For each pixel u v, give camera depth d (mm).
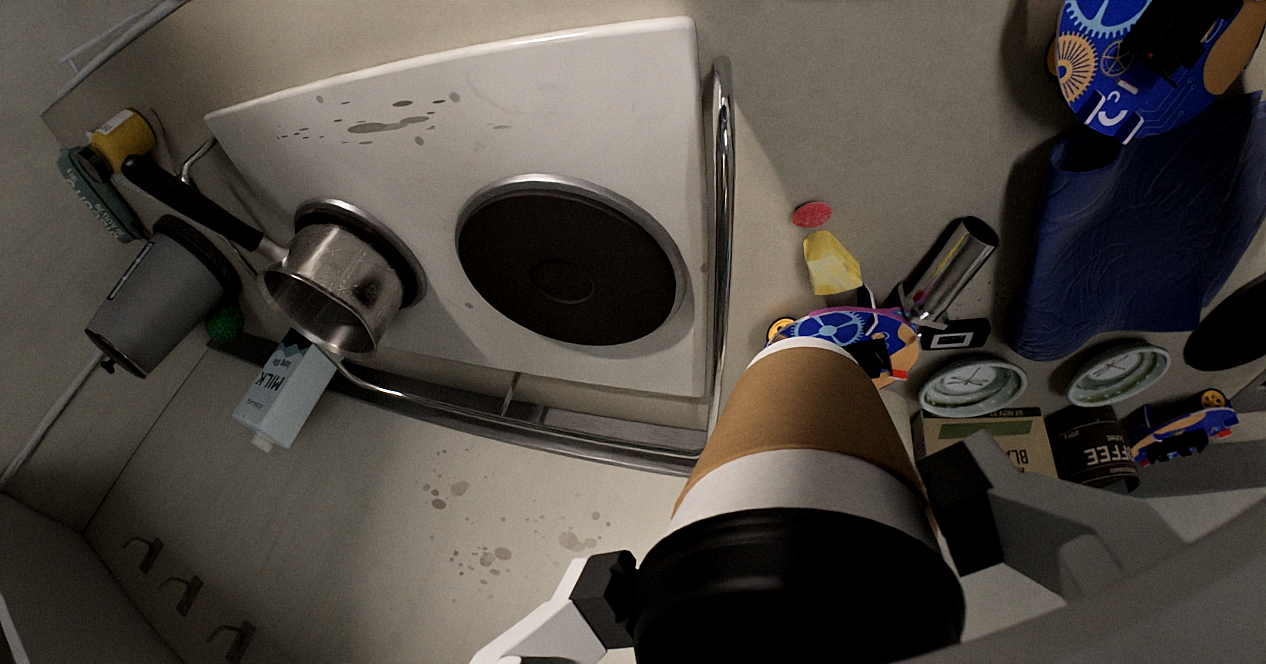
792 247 293
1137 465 263
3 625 253
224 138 408
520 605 440
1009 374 273
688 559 69
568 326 408
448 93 288
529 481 552
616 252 321
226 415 771
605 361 453
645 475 516
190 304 608
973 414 306
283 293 455
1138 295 181
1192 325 153
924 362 318
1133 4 94
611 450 538
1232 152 103
